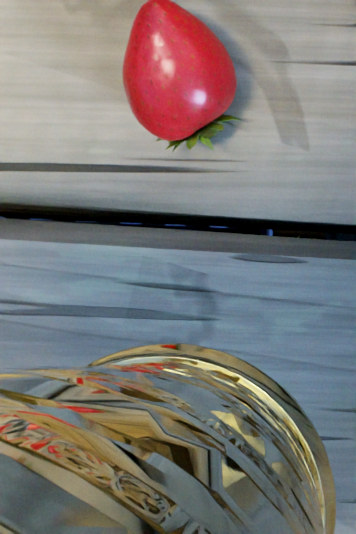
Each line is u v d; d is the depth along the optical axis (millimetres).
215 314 237
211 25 234
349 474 244
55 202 237
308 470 151
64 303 233
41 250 232
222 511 55
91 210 242
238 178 237
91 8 230
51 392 62
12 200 236
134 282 235
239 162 237
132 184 235
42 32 229
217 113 219
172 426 70
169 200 238
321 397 242
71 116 231
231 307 238
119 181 234
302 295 240
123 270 235
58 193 235
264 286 239
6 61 229
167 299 236
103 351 235
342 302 241
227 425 93
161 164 235
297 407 176
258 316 239
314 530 95
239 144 236
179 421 75
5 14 228
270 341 239
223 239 240
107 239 235
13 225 234
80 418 55
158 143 234
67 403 59
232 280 238
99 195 236
